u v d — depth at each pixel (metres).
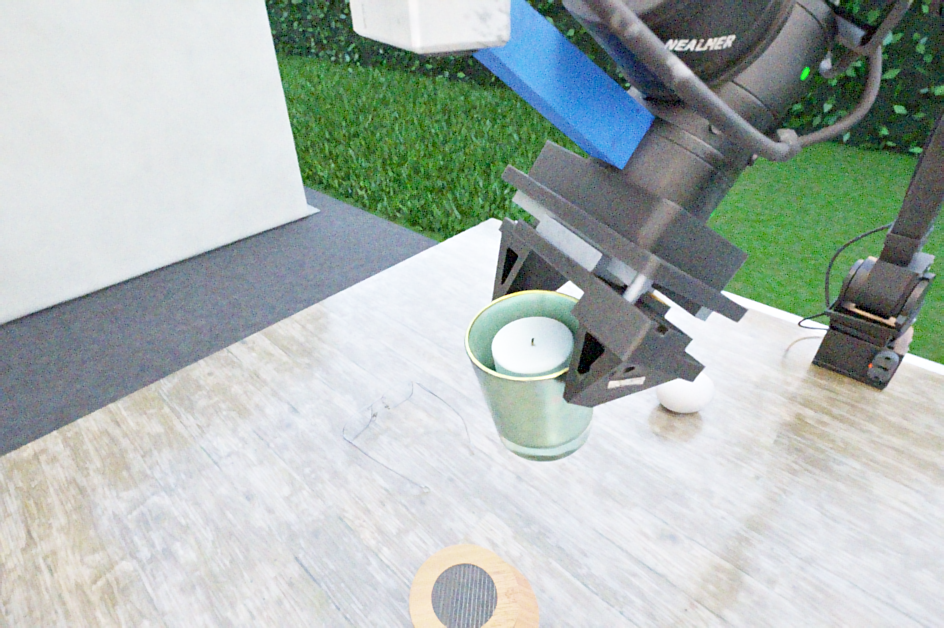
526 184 0.226
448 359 0.817
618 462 0.643
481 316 0.254
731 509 0.585
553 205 0.209
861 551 0.541
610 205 0.190
